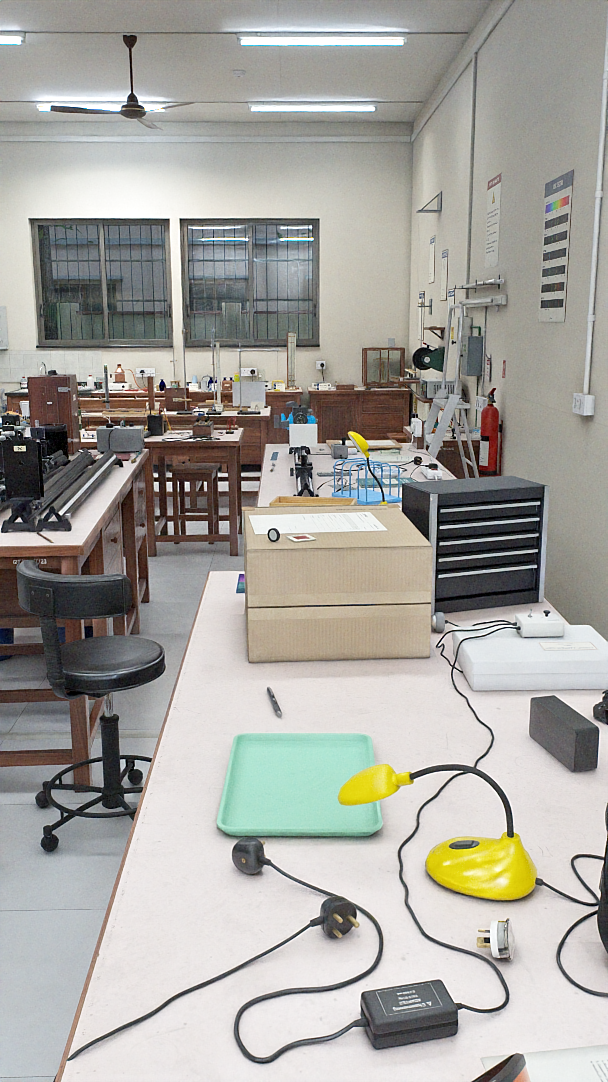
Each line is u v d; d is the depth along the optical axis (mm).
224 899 1207
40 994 2339
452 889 1217
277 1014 1008
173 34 6989
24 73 8130
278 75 8207
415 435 5377
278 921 1162
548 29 5006
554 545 4946
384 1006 972
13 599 3794
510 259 5859
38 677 4409
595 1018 1001
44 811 3205
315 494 3765
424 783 1505
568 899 1204
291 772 1538
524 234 5517
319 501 3647
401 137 10152
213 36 7082
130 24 6794
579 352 4506
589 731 1527
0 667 4539
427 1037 967
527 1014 1007
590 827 1374
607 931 1020
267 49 7423
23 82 8434
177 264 10414
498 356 6202
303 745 1635
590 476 4356
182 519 6993
